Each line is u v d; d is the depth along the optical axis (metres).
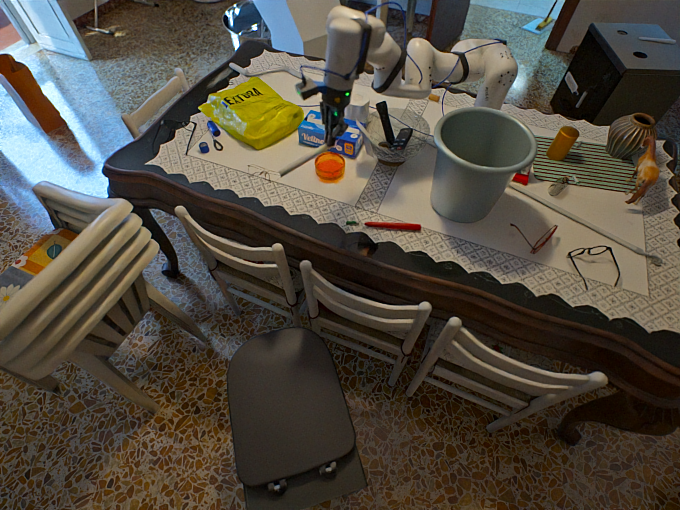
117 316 1.196
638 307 1.043
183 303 1.920
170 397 1.656
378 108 1.312
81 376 1.704
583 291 1.071
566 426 1.500
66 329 0.945
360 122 1.392
